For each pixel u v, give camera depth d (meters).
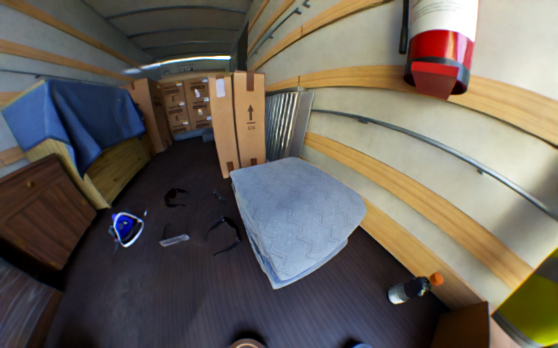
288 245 0.230
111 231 0.247
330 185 0.395
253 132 0.771
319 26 0.341
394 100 0.276
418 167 0.270
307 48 0.482
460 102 0.103
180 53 1.545
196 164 1.049
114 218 0.277
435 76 0.088
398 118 0.288
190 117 1.991
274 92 0.787
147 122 1.103
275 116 0.864
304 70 0.575
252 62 1.172
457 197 0.163
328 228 0.277
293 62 0.620
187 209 0.576
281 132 0.826
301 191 0.370
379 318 0.196
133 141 0.741
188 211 0.565
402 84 0.222
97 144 0.274
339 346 0.154
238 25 1.163
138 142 0.829
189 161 1.109
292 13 0.384
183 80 1.562
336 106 0.499
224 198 0.634
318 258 0.234
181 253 0.367
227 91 0.573
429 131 0.211
